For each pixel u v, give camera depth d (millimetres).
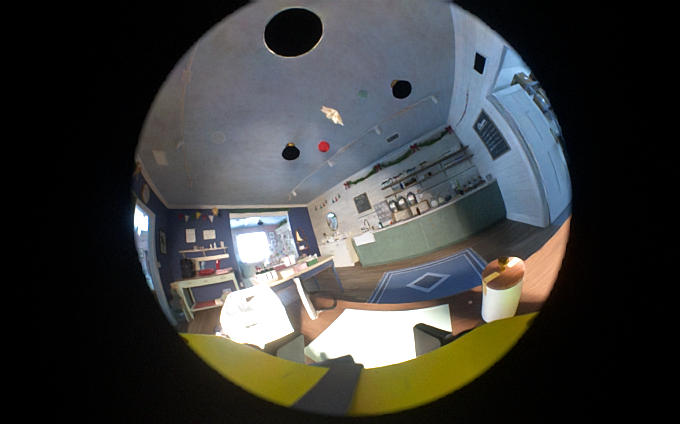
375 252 2697
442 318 120
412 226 2274
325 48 552
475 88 694
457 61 562
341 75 904
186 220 1158
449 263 1339
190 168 805
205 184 1292
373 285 1775
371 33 439
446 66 723
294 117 1255
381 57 730
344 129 1809
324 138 1862
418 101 1465
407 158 2903
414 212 2772
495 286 58
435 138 2360
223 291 1243
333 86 1021
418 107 1612
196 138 598
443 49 470
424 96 1357
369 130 1985
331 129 1718
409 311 189
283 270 1278
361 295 1558
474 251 1169
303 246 3860
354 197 3747
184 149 524
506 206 1091
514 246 542
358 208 3669
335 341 149
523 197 605
